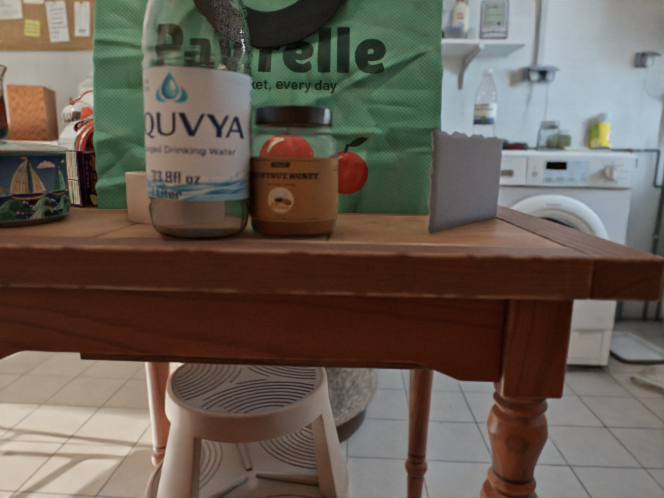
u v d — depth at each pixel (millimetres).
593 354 1877
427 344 425
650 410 1585
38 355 1942
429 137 589
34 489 1167
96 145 593
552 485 1214
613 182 1737
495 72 2323
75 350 437
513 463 441
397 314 420
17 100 1933
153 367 1003
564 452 1352
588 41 2275
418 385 995
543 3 2238
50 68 2424
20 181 444
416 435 1020
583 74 2305
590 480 1234
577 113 2341
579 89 2319
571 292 357
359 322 423
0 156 428
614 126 2344
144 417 1500
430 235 440
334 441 847
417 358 428
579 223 1741
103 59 582
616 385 1760
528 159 1742
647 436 1434
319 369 888
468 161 493
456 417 1530
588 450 1363
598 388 1736
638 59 2256
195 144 368
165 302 425
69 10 2354
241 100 384
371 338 425
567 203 1726
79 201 614
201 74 358
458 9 2192
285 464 927
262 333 428
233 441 722
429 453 1341
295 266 360
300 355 431
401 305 418
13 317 432
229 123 377
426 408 1007
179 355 435
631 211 2420
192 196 376
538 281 356
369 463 1294
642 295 355
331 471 820
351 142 584
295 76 572
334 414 1294
